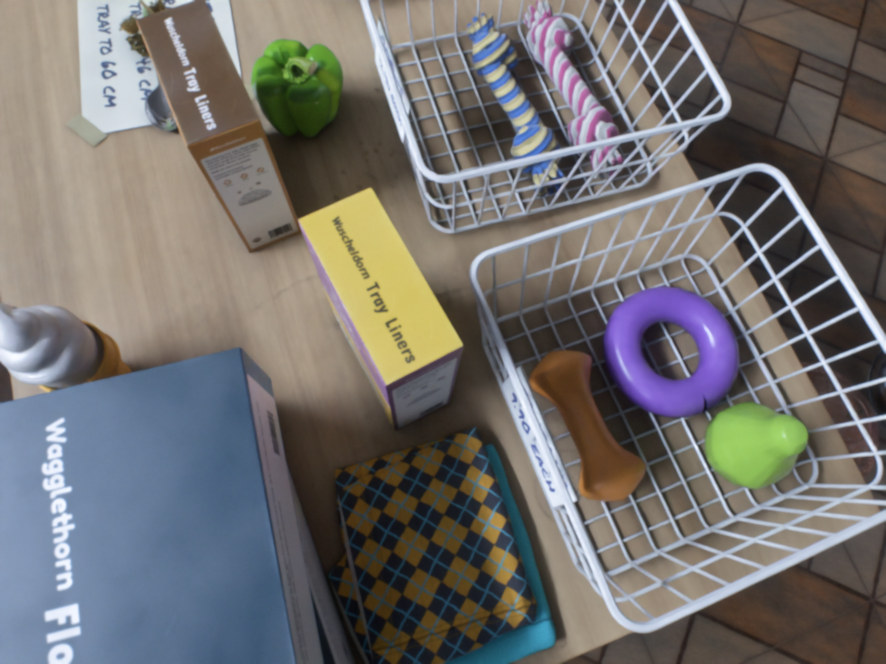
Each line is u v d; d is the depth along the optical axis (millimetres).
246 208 492
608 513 489
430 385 411
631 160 608
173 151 588
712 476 503
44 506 326
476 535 460
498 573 448
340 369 524
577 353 493
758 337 551
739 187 1530
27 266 542
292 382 518
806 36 1713
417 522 463
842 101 1640
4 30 630
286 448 500
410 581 448
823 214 1515
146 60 621
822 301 1434
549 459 377
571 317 547
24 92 604
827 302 1434
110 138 590
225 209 480
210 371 355
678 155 613
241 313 536
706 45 1682
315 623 381
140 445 339
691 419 523
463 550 457
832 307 1430
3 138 586
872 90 1659
